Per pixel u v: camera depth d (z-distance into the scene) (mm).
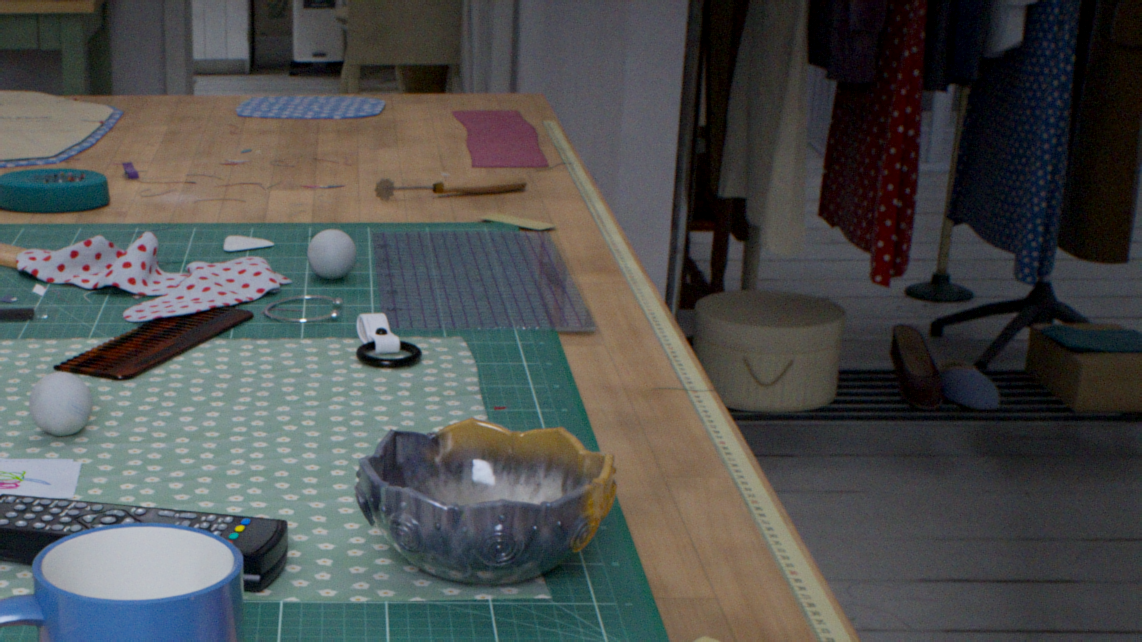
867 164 3611
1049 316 4411
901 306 4885
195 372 1281
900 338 3922
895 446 3910
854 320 4773
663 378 1266
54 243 1629
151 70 5565
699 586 951
